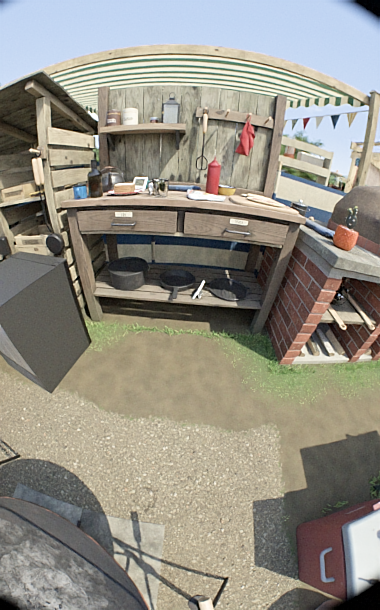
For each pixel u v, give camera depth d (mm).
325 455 675
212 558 374
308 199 1332
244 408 939
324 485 554
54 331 899
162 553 394
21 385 928
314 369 1125
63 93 627
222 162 1163
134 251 1785
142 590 255
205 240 1712
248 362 1190
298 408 914
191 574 321
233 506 551
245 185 1241
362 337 1031
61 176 888
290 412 900
